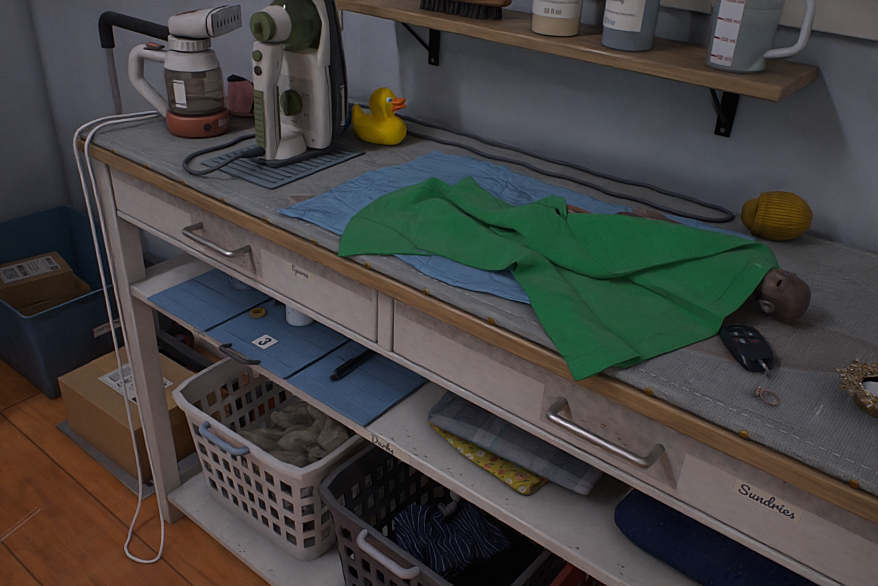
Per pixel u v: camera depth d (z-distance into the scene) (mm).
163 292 1342
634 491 925
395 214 1002
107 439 1788
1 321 2003
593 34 1070
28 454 1839
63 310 1933
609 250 875
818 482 637
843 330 809
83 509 1698
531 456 962
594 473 946
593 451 813
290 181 1088
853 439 656
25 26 2195
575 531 920
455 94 1343
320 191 1068
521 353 797
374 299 952
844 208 1009
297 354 1199
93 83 2118
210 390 1579
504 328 806
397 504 1495
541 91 1232
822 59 961
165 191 1173
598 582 1295
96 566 1569
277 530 1551
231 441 1400
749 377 728
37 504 1705
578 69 1177
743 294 800
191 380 1532
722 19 892
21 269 2244
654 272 850
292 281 1048
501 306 821
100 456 1836
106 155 1203
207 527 1556
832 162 997
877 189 975
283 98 1140
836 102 968
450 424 1018
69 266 2505
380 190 1076
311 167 1134
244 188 1065
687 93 1084
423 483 1689
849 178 991
